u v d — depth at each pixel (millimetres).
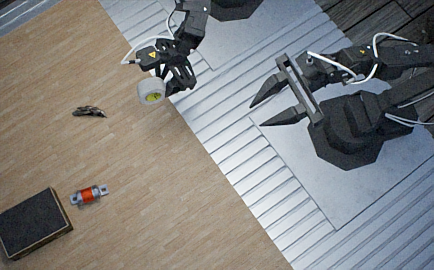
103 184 1405
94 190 1358
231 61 1536
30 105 1488
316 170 1405
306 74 925
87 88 1505
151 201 1388
